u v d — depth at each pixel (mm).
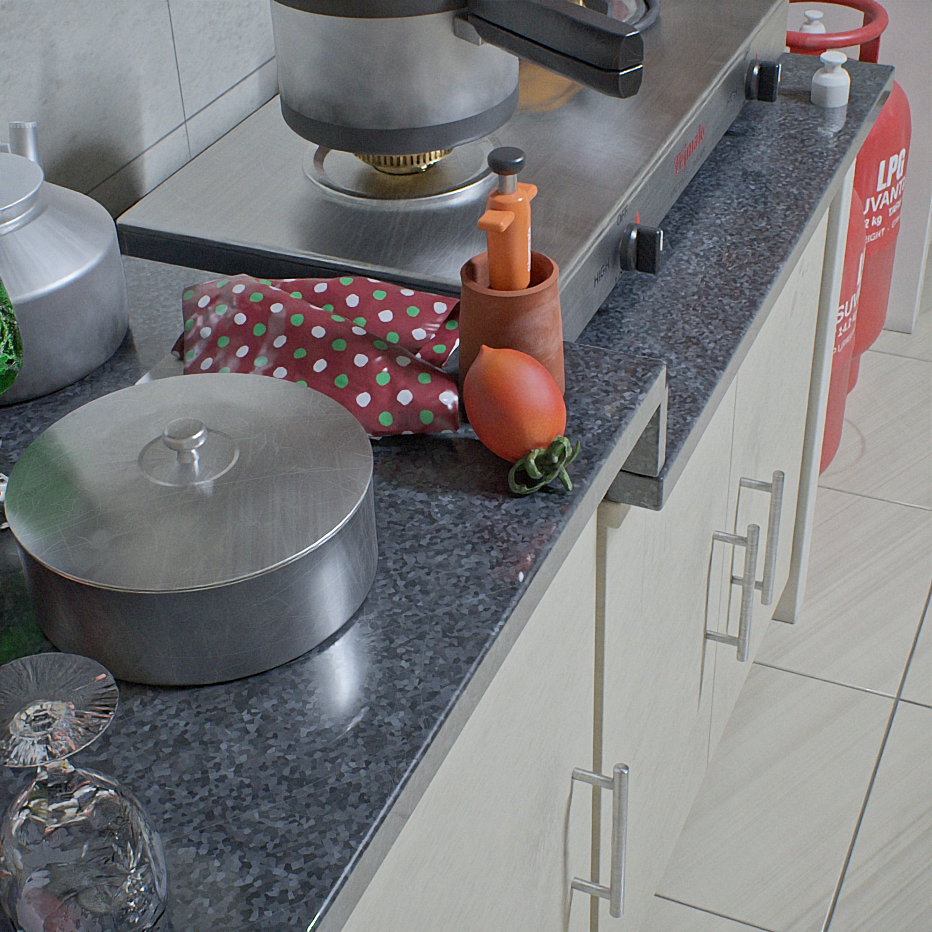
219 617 781
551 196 1243
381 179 1276
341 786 749
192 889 702
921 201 2553
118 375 1051
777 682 2023
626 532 1217
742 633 1582
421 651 823
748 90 1513
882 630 2096
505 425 911
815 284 1770
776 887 1762
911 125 2339
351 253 1178
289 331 1000
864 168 2253
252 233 1209
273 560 778
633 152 1303
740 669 1853
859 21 2434
